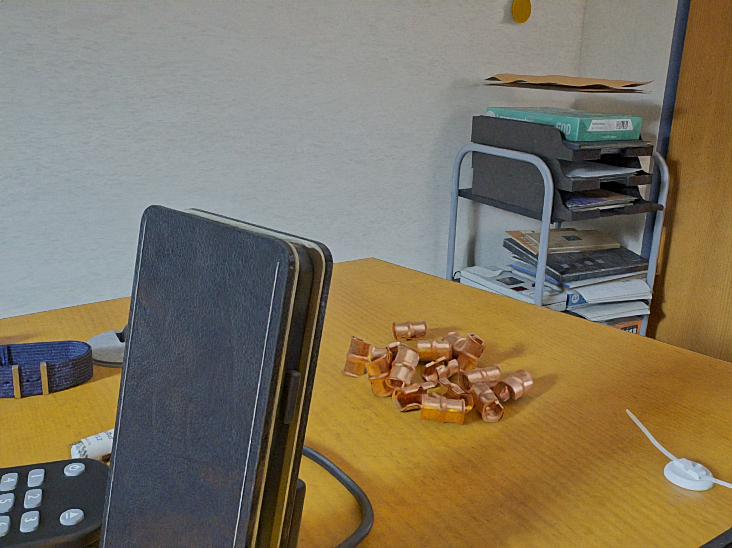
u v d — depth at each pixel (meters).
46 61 1.359
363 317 0.608
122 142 1.469
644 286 1.802
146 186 1.518
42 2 1.330
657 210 1.775
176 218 0.231
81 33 1.376
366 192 1.797
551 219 1.586
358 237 1.821
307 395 0.215
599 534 0.339
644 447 0.417
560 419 0.446
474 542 0.331
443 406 0.428
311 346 0.212
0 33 1.309
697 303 1.825
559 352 0.548
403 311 0.625
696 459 0.406
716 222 1.751
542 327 0.598
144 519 0.242
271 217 1.684
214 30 1.501
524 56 1.931
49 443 0.402
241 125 1.586
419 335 0.552
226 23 1.510
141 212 1.527
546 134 1.571
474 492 0.369
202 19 1.483
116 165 1.475
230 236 0.213
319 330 0.213
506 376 0.504
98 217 1.485
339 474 0.372
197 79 1.510
